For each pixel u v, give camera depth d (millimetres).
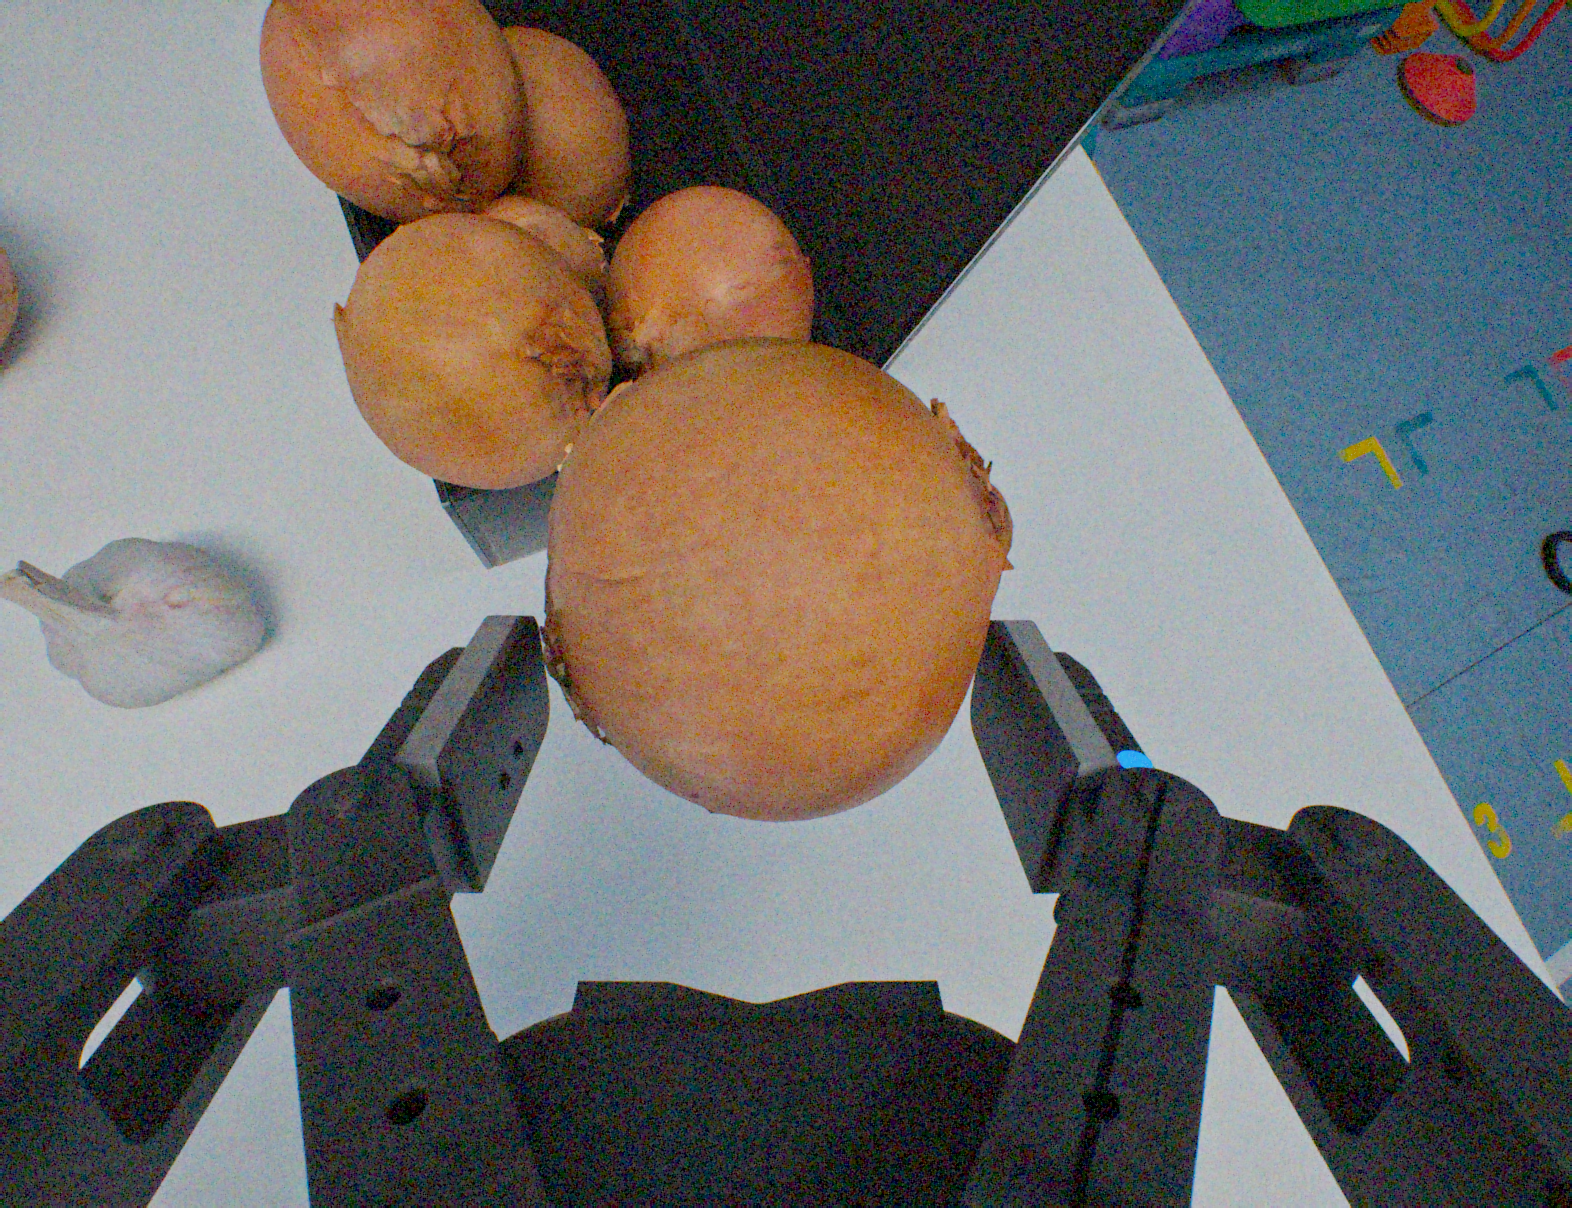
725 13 270
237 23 330
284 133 215
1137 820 78
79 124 306
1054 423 354
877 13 210
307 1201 234
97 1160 61
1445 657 1224
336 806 76
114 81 313
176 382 288
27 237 291
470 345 179
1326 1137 71
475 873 94
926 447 96
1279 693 340
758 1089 55
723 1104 54
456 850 92
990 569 107
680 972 270
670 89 326
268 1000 83
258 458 287
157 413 284
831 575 86
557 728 283
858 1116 53
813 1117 53
